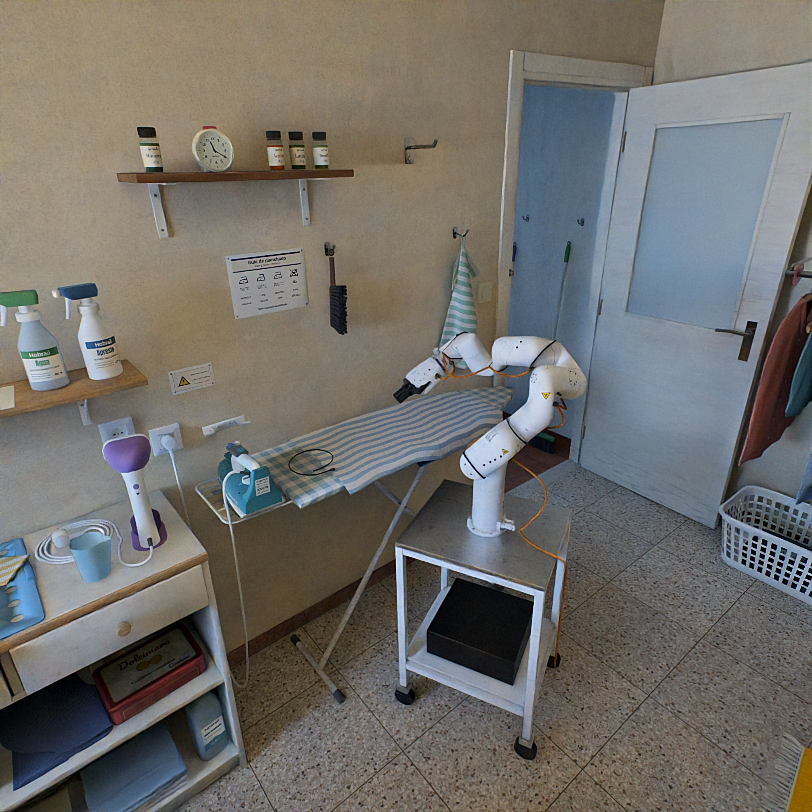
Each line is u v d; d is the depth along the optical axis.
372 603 2.384
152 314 1.536
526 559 1.582
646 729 1.857
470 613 1.900
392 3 1.705
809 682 2.020
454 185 2.077
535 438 3.622
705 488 2.783
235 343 1.715
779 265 2.279
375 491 2.319
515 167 2.231
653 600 2.378
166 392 1.627
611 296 2.913
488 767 1.748
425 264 2.106
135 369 1.450
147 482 1.677
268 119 1.573
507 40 2.026
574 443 3.428
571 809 1.640
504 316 2.478
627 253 2.781
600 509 2.987
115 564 1.379
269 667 2.100
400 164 1.897
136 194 1.424
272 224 1.673
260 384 1.815
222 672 1.593
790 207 2.202
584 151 2.988
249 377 1.782
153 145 1.328
